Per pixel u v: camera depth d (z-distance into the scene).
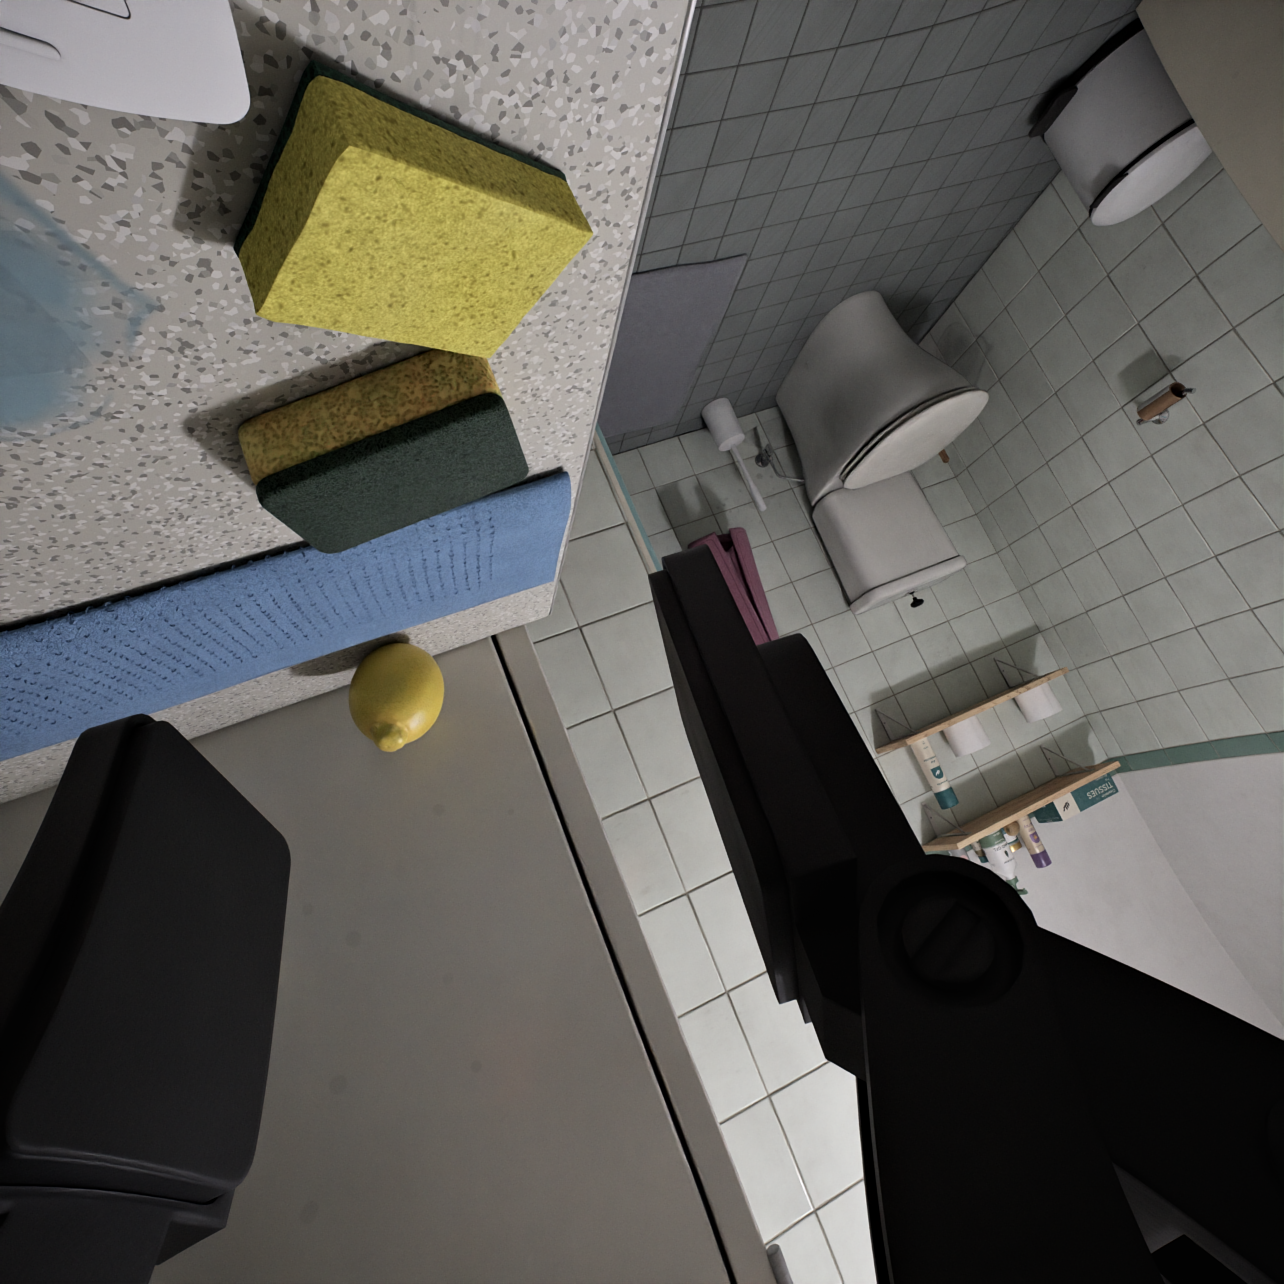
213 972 0.080
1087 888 2.423
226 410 0.273
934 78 1.589
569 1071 0.580
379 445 0.276
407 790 0.620
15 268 0.199
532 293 0.244
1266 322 1.794
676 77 0.221
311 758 0.614
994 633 2.630
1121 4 1.674
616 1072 0.585
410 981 0.580
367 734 0.543
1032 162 2.004
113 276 0.208
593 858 0.630
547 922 0.608
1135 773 2.497
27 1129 0.059
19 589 0.324
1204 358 1.910
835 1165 1.140
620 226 0.267
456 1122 0.558
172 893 0.077
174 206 0.197
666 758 1.277
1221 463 1.947
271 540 0.368
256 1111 0.081
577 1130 0.569
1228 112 1.485
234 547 0.360
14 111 0.173
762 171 1.626
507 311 0.247
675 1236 0.561
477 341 0.255
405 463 0.289
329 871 0.592
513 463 0.322
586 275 0.283
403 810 0.615
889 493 2.517
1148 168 1.703
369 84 0.188
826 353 2.330
